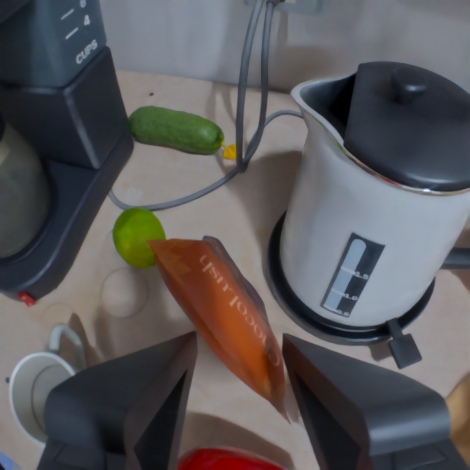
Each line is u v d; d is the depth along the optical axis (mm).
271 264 363
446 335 365
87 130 318
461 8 394
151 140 433
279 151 478
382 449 62
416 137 201
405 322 348
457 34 426
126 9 445
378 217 216
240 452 214
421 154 196
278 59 506
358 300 288
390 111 210
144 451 77
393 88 204
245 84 317
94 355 290
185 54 513
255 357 124
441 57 460
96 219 377
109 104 348
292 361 120
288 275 332
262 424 288
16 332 275
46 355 201
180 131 425
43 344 279
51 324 295
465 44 435
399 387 78
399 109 212
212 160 454
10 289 264
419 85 199
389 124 204
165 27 473
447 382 334
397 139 199
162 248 114
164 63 530
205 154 458
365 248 238
